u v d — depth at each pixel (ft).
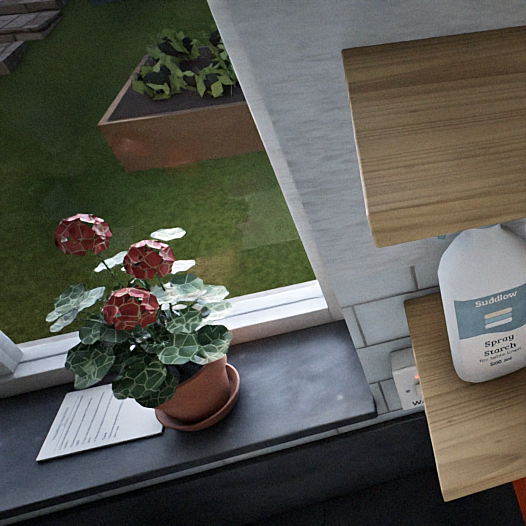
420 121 1.019
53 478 2.110
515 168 0.874
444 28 1.405
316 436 2.398
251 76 1.855
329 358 2.534
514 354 1.648
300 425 2.258
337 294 1.891
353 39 1.355
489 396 1.658
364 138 0.973
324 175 1.576
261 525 2.620
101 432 2.249
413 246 1.852
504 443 1.532
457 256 1.372
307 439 2.392
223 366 2.215
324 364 2.507
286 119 1.436
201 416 2.240
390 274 1.904
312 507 2.680
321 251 1.750
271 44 1.307
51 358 2.458
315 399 2.357
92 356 1.798
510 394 1.661
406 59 1.281
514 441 1.536
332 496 2.702
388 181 0.856
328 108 1.451
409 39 1.396
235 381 2.388
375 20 1.342
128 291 1.747
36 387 2.441
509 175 0.858
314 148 1.513
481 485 1.471
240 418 2.295
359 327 2.031
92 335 1.905
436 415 1.611
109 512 2.247
